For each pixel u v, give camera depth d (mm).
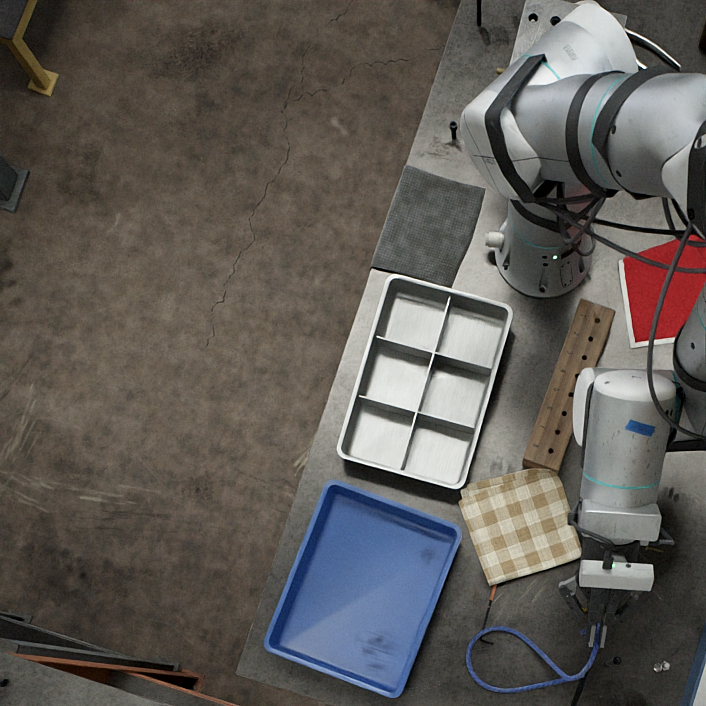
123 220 2276
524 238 1271
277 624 1329
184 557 2226
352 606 1363
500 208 1403
